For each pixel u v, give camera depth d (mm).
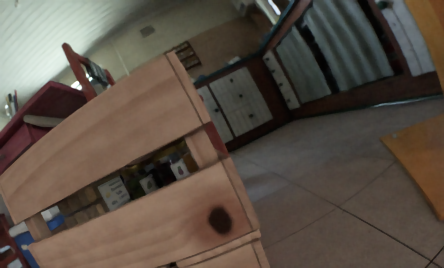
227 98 1882
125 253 174
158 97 157
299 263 274
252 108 1853
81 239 180
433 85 301
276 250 345
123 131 163
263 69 1810
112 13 2066
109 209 267
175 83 154
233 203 156
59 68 2555
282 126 1809
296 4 881
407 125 361
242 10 1983
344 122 814
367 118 651
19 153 614
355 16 544
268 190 652
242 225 157
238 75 1839
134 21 2444
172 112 156
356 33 591
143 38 2522
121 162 166
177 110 156
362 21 507
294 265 277
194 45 2429
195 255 166
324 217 342
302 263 269
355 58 692
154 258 171
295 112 1708
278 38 1319
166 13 2433
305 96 1370
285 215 447
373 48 552
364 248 200
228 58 2383
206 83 1917
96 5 1792
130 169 420
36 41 1766
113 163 167
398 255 138
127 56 2582
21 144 605
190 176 160
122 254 175
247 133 1906
